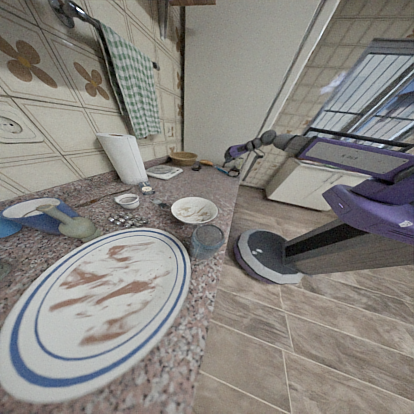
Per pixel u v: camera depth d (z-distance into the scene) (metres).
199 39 0.521
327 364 0.630
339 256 0.577
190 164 0.804
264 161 2.006
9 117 0.242
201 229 0.207
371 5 0.895
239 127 0.729
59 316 0.152
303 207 2.007
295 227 1.570
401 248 0.425
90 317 0.157
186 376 0.137
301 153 0.453
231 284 0.899
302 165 1.431
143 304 0.174
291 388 0.556
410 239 0.327
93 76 0.335
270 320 0.751
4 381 0.109
